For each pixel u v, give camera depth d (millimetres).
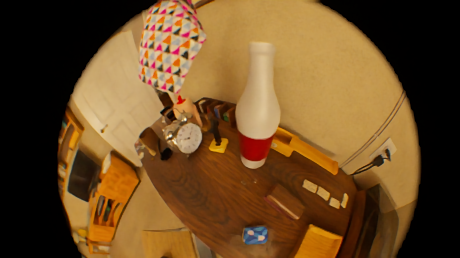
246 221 234
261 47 63
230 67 256
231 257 190
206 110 401
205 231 224
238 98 365
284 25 64
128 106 685
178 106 265
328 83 137
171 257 309
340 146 237
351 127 167
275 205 236
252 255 190
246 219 236
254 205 251
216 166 309
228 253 195
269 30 95
